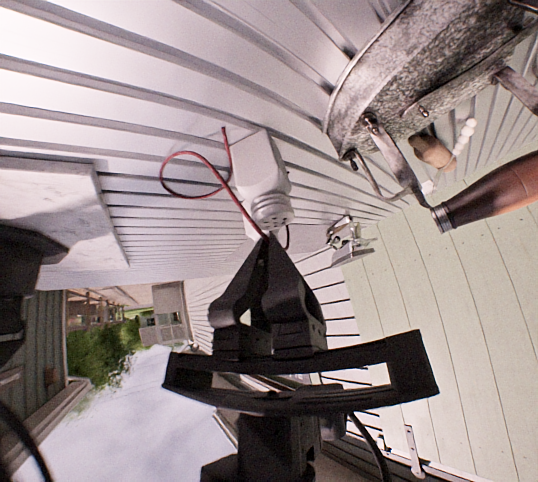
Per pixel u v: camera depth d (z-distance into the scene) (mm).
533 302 345
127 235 291
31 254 172
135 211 234
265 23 82
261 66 111
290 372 67
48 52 53
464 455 396
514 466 278
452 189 565
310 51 105
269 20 81
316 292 1223
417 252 681
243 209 127
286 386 1460
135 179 179
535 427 271
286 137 206
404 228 728
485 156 330
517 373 345
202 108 139
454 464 411
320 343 84
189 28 74
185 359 91
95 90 83
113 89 91
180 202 252
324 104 157
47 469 65
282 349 74
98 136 114
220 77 113
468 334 491
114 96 93
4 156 83
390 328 750
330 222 542
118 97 95
